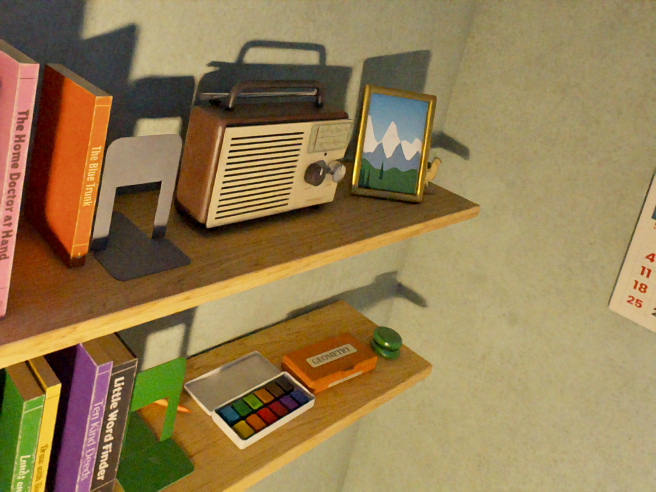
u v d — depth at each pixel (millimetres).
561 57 1164
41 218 664
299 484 1379
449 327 1327
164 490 747
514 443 1217
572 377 1139
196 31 817
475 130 1291
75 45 706
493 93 1263
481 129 1281
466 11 1273
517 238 1221
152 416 858
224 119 717
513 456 1218
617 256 1087
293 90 981
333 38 1011
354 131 1127
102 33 724
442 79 1287
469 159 1300
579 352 1131
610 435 1090
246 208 768
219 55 856
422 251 1381
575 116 1144
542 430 1177
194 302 624
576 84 1143
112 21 729
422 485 1369
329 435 908
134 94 779
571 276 1144
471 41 1302
